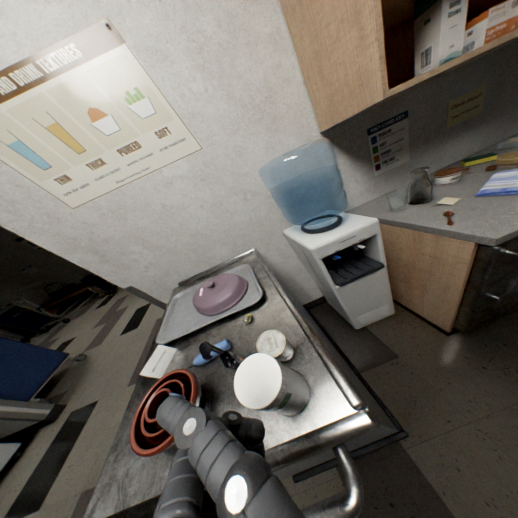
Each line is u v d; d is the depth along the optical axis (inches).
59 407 62.56
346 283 31.40
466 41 20.30
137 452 10.59
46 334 140.82
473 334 35.43
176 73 21.59
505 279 24.53
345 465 10.49
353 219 27.85
